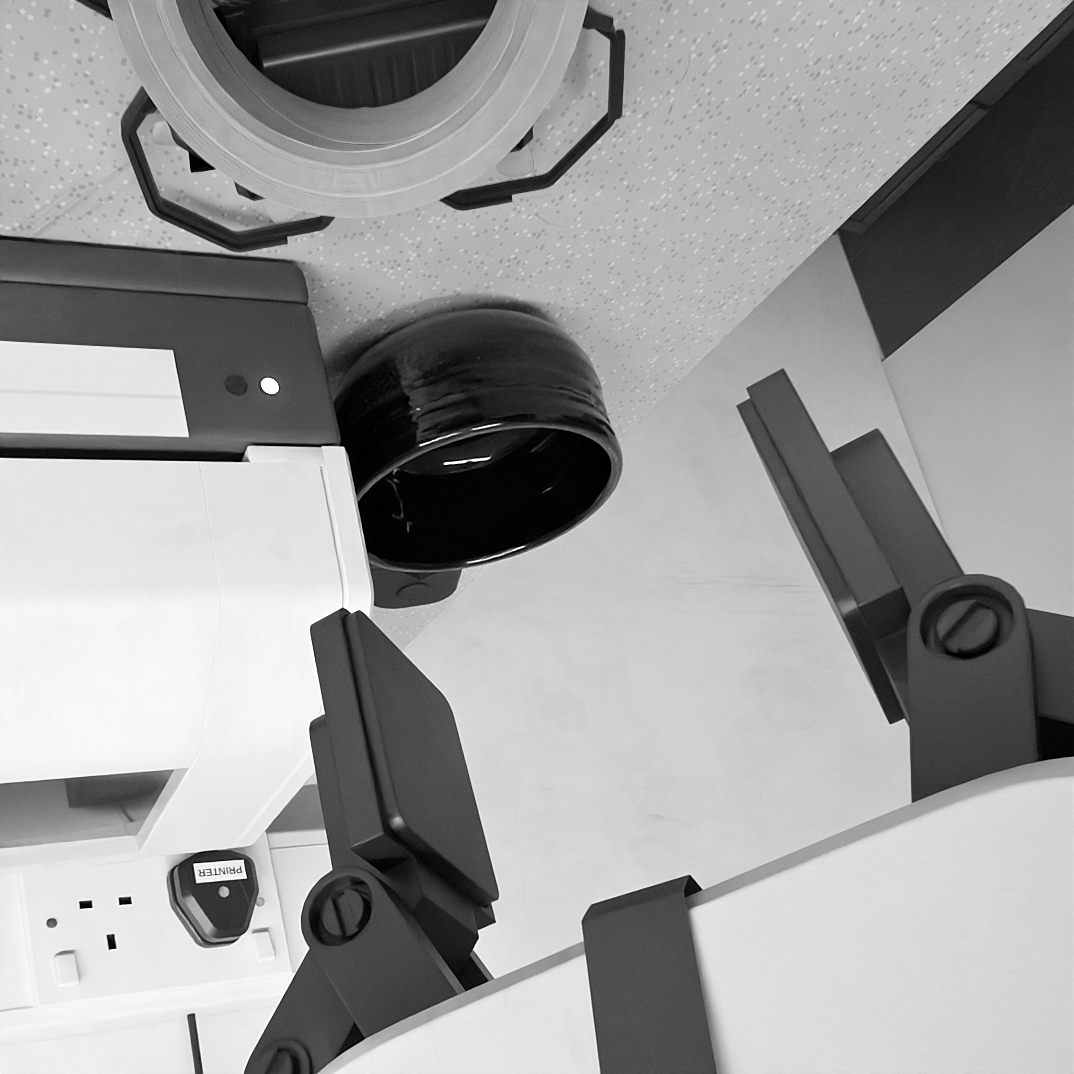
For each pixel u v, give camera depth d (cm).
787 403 16.1
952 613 14.2
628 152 47.2
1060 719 13.6
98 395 42.9
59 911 71.6
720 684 109.8
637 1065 11.8
